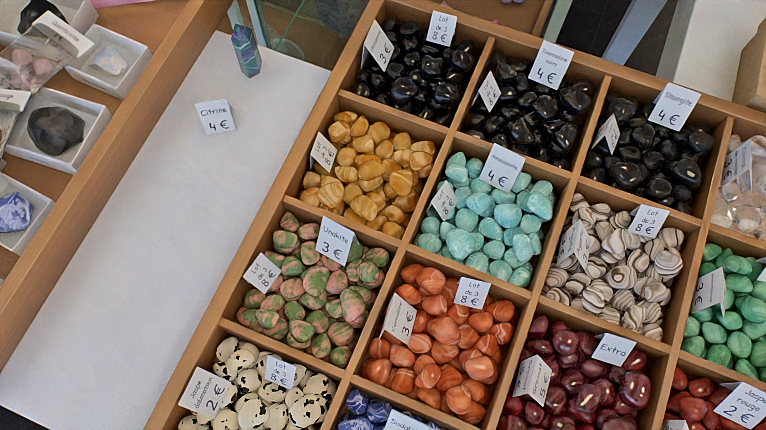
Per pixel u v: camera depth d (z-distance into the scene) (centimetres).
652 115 50.9
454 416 45.2
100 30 55.9
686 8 64.4
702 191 49.9
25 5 58.9
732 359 45.8
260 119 55.1
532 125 51.5
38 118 50.8
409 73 53.3
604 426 41.6
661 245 47.7
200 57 57.5
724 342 45.5
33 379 46.8
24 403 46.1
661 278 47.0
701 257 46.3
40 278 47.3
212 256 50.4
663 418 43.4
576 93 51.0
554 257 48.9
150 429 41.5
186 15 54.2
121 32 57.8
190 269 50.0
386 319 43.1
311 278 45.5
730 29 58.7
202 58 57.5
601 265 47.2
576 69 53.2
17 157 53.0
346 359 45.0
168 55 52.7
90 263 50.2
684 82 56.5
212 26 57.8
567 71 53.8
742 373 44.5
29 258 46.0
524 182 49.9
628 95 53.4
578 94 51.0
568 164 50.6
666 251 46.4
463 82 55.7
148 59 55.4
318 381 44.2
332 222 45.1
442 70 53.4
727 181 49.1
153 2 59.1
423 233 48.7
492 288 46.5
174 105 55.6
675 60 58.7
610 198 49.0
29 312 47.5
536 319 46.1
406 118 50.8
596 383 44.0
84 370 47.0
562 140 49.5
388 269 48.6
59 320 48.5
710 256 47.7
